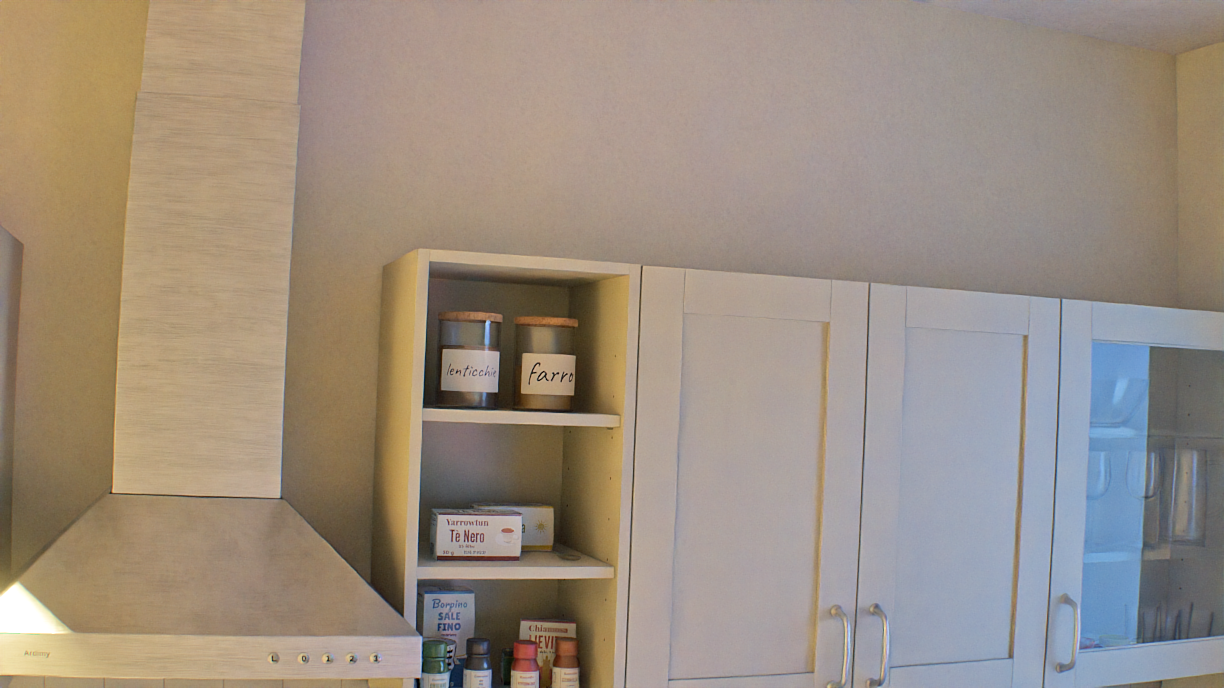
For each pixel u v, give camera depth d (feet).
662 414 6.621
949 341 7.239
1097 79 9.003
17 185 6.593
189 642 5.343
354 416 7.194
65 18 6.688
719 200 7.969
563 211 7.632
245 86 6.270
